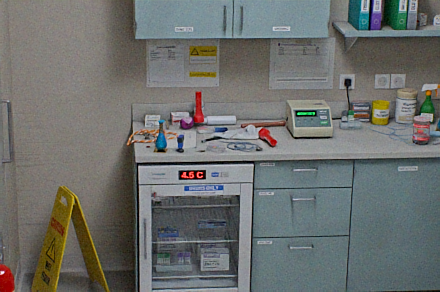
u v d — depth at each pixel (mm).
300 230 5307
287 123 5532
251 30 5224
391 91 5753
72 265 5897
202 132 5452
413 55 5700
